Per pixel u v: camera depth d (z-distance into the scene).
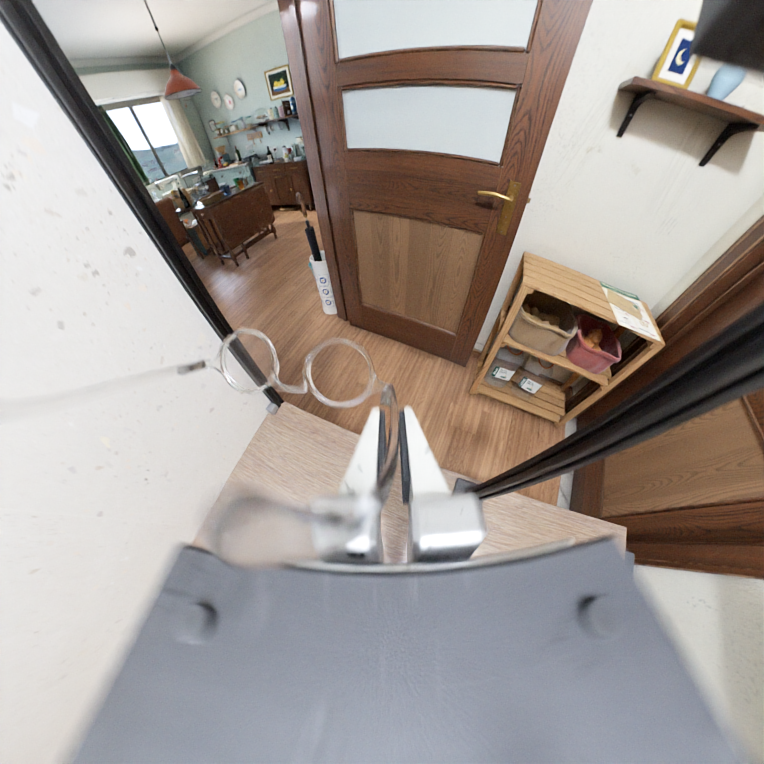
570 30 0.255
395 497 0.418
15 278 0.091
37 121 0.068
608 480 0.834
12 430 0.108
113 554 0.208
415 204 0.834
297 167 2.563
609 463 0.870
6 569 0.103
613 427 0.107
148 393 0.236
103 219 0.131
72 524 0.160
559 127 0.473
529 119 0.439
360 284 1.362
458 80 0.430
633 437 0.100
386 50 0.418
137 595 0.244
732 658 0.183
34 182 0.081
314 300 1.906
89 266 0.136
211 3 1.028
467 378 1.476
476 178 0.652
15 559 0.110
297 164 2.523
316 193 0.987
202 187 2.876
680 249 0.528
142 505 0.249
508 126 0.480
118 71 1.371
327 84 0.536
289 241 2.588
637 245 0.610
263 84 1.941
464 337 1.315
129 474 0.226
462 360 1.472
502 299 1.135
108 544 0.202
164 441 0.274
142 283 0.189
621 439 0.109
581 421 1.228
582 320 0.945
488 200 0.697
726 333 0.051
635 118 0.361
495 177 0.621
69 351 0.141
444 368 1.517
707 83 0.233
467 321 1.215
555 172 0.584
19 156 0.069
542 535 0.363
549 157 0.556
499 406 1.368
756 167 0.276
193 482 0.342
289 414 0.508
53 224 0.101
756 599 0.194
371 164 0.754
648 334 0.616
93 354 0.163
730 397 0.054
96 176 0.112
